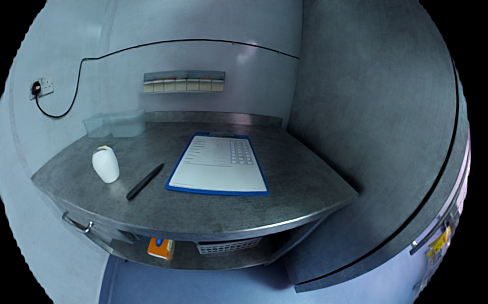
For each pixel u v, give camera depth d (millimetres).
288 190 265
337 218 331
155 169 264
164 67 515
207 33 467
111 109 537
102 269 262
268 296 438
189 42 476
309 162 391
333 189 267
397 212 114
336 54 309
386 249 100
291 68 612
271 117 707
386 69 137
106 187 183
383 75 154
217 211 204
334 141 396
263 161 371
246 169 320
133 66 463
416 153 86
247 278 574
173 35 437
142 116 577
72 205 104
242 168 322
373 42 140
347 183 289
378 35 109
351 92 292
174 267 456
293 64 600
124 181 216
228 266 521
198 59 531
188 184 248
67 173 155
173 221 170
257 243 627
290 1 378
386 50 109
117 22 283
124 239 211
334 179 308
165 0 306
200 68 557
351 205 285
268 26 475
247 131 598
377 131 213
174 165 304
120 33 333
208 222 181
